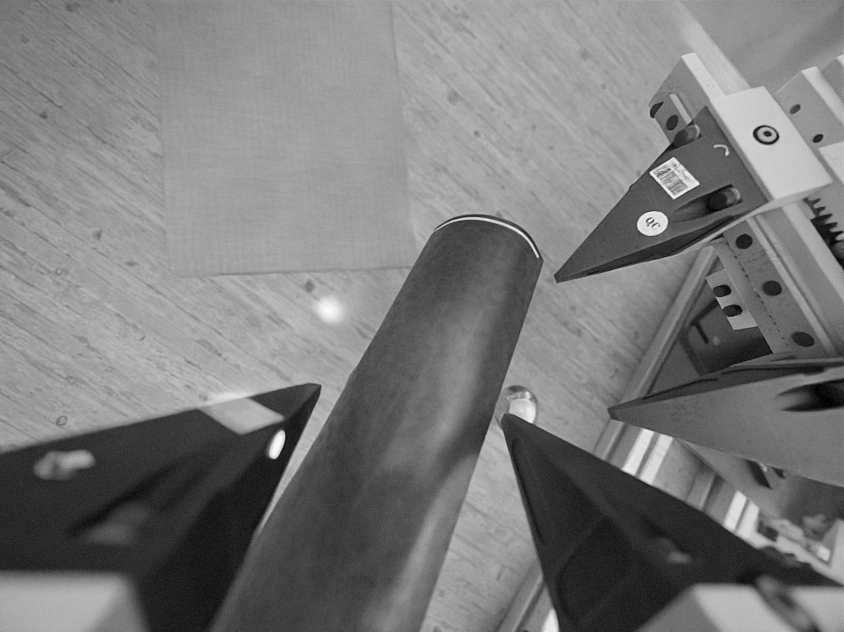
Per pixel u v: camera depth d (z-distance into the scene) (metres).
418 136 0.279
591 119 0.335
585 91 0.336
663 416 0.088
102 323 0.206
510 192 0.300
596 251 0.101
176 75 0.227
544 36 0.327
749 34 0.740
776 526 1.096
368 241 0.255
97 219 0.210
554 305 0.302
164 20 0.228
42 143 0.205
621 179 0.339
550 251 0.306
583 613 0.054
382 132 0.266
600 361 0.312
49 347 0.197
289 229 0.239
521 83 0.314
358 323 0.251
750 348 0.289
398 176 0.266
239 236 0.229
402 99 0.277
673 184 0.094
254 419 0.058
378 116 0.266
